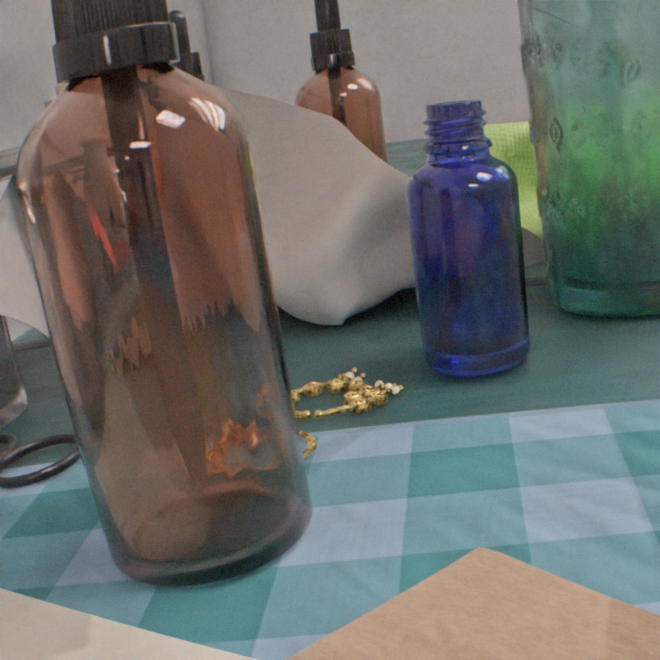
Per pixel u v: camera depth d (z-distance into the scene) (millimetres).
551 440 222
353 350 306
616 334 297
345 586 169
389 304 358
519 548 177
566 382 260
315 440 227
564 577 166
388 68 1292
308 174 309
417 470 213
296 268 315
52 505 214
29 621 164
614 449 214
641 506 188
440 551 178
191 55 418
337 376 283
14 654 154
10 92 654
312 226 312
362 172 295
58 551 191
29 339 380
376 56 1283
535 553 175
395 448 225
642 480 198
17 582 180
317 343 318
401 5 1249
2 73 638
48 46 721
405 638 148
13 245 278
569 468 207
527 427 230
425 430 234
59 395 298
